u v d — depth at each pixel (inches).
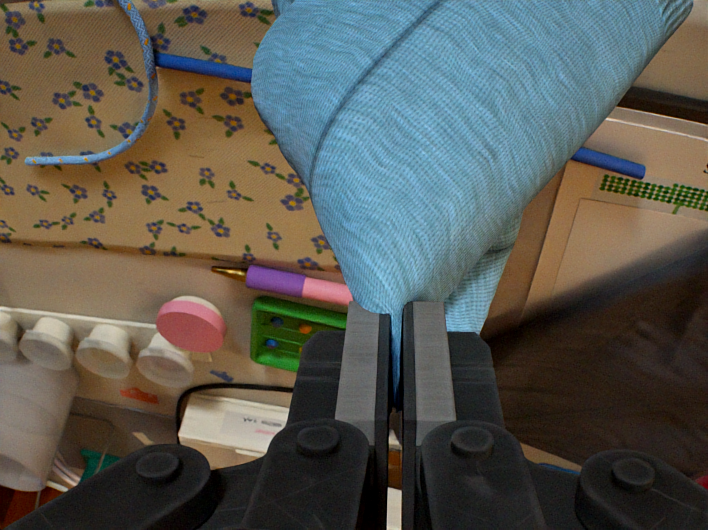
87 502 3.47
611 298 13.85
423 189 5.07
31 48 12.28
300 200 14.42
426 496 3.49
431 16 5.41
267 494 3.48
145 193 15.08
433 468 3.58
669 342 15.04
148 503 3.45
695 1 9.40
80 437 26.15
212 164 14.05
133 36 11.74
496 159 5.33
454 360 4.76
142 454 3.76
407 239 5.00
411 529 4.37
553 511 3.59
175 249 16.40
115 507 3.43
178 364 19.36
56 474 30.14
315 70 5.48
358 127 5.16
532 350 15.61
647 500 3.31
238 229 15.47
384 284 4.96
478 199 5.27
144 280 17.69
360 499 3.44
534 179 5.62
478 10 5.50
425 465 3.61
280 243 15.57
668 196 12.03
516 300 15.26
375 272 4.97
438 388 4.22
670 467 3.49
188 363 19.23
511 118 5.41
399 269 4.97
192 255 16.44
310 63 5.54
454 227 5.19
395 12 5.49
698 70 10.21
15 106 13.52
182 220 15.53
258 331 18.23
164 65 11.89
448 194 5.14
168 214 15.47
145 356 19.02
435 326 4.80
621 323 14.80
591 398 17.71
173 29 11.54
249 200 14.69
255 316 17.37
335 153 5.19
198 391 21.73
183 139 13.65
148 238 16.25
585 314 14.34
